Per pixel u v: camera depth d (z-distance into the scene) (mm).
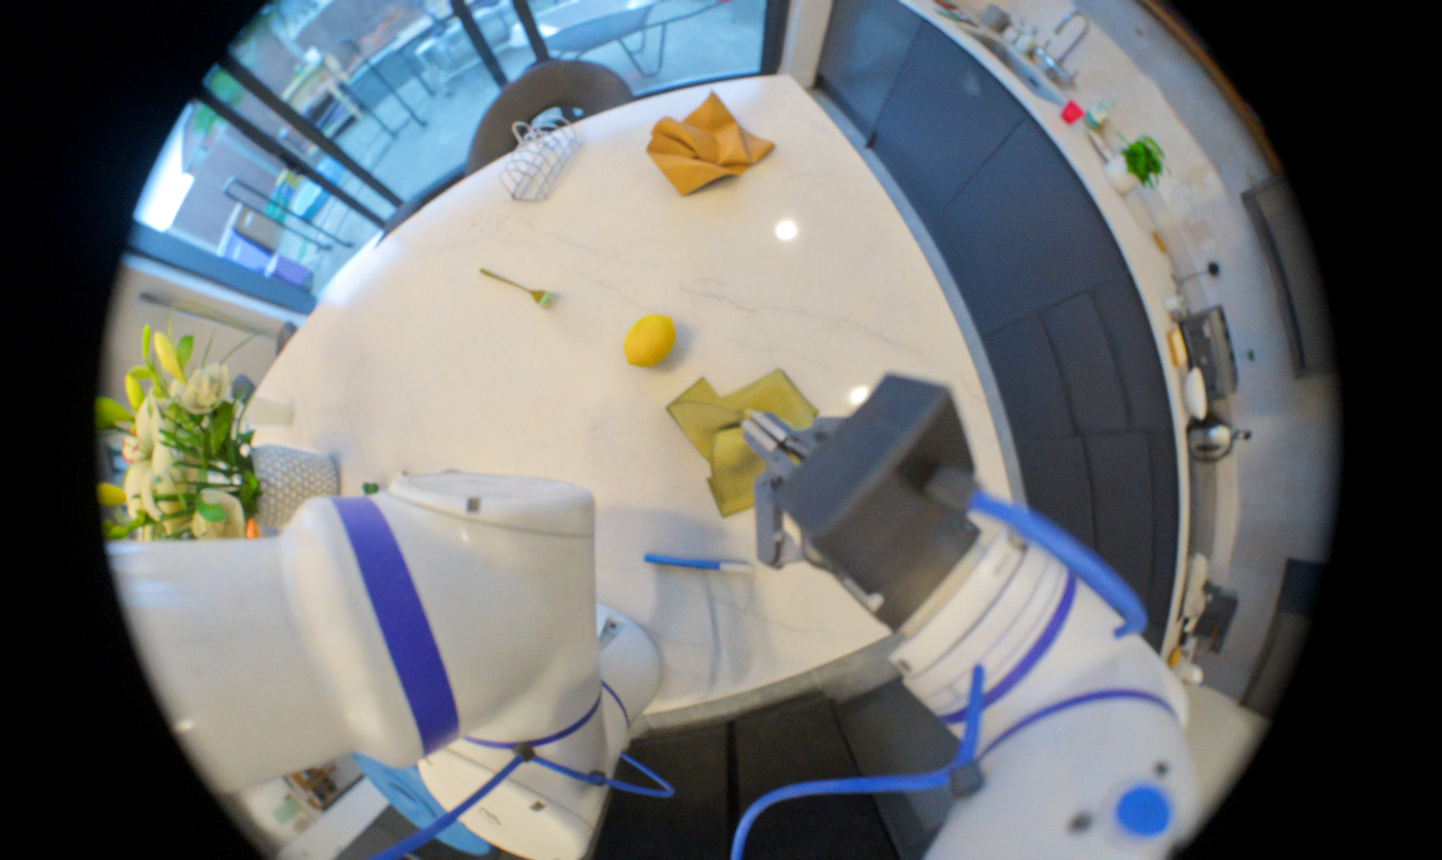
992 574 111
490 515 157
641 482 420
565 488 239
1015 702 78
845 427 116
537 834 123
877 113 1167
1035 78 532
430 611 109
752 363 427
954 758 664
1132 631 52
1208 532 394
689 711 1280
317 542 78
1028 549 114
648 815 722
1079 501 938
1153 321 446
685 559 409
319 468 368
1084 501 909
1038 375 1042
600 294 433
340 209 1453
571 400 426
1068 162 505
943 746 740
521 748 138
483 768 131
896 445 94
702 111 402
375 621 82
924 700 118
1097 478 828
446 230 443
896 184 1398
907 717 967
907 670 127
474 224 442
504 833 122
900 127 1102
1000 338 1193
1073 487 966
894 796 632
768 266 434
